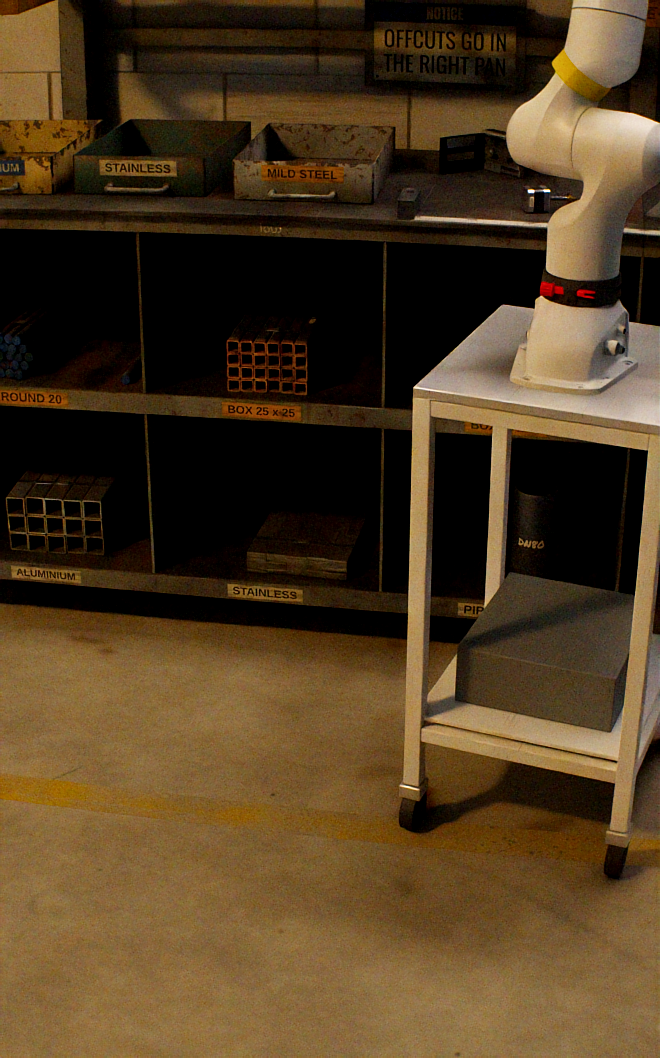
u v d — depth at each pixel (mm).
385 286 2815
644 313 3334
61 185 2976
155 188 2869
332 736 2876
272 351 2957
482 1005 2225
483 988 2258
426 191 2930
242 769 2781
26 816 2648
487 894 2458
